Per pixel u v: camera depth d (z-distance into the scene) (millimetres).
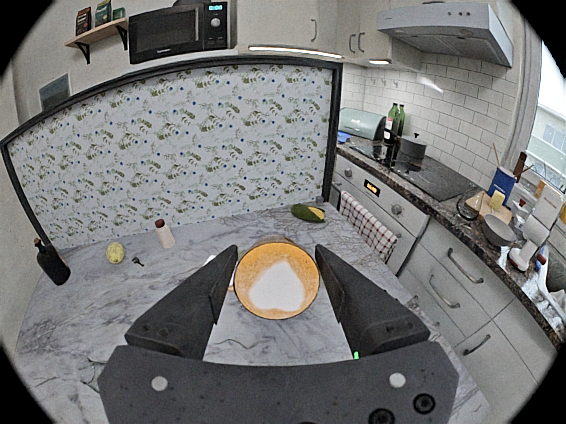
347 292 107
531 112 383
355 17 851
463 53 525
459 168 856
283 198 898
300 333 455
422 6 397
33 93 485
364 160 878
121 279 544
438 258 592
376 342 66
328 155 822
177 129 591
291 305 169
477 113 647
